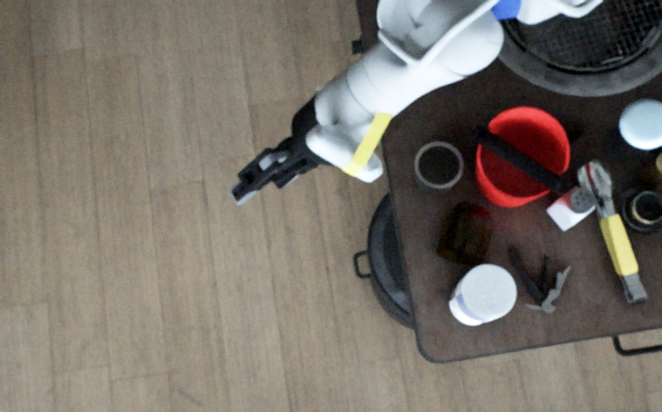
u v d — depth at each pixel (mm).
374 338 1832
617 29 1324
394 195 1174
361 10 1250
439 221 1163
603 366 1803
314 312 1851
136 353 1839
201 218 1914
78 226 1918
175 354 1836
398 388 1803
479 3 642
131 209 1924
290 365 1823
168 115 1982
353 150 720
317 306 1855
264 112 1977
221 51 2021
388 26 1230
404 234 1159
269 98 1986
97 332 1853
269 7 2048
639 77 1207
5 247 1910
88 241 1908
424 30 655
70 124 1983
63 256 1900
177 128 1973
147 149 1961
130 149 1962
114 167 1952
